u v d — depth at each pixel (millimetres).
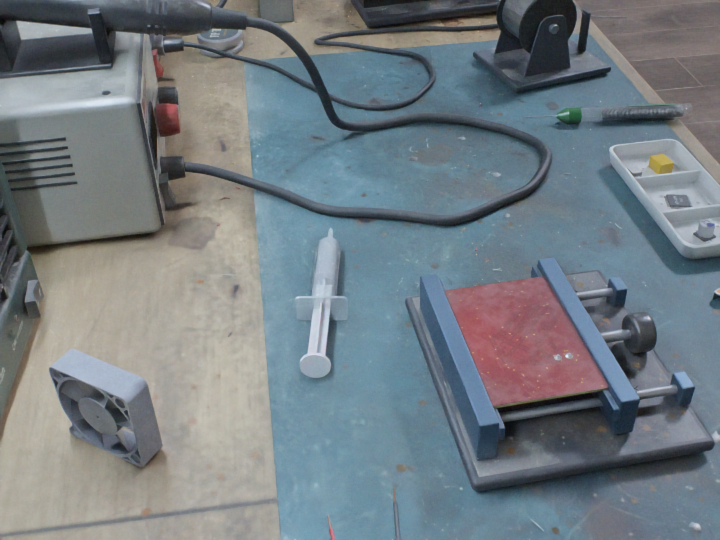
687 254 556
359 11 882
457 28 857
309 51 832
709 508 412
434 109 729
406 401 471
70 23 560
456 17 887
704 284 542
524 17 728
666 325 513
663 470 430
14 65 568
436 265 563
